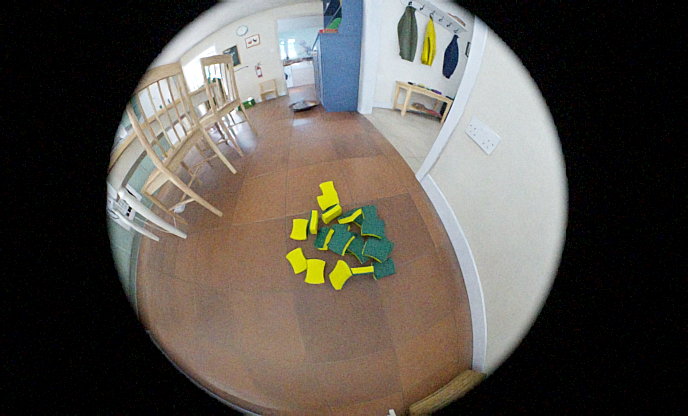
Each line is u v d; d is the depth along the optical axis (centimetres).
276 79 191.2
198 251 43.1
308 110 135.3
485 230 27.9
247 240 49.6
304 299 37.8
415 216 55.5
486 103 15.2
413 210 57.3
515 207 14.4
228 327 25.4
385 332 29.5
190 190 35.0
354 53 70.5
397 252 46.9
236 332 25.1
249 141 100.1
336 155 79.8
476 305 22.9
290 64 250.3
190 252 41.6
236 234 50.8
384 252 39.9
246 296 35.8
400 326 30.1
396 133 100.0
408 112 145.2
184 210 57.7
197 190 68.6
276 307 35.1
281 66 166.6
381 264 42.3
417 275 40.8
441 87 108.0
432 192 57.7
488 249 25.5
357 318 33.8
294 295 38.5
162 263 30.1
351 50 67.4
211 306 28.8
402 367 17.9
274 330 29.4
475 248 32.4
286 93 229.0
